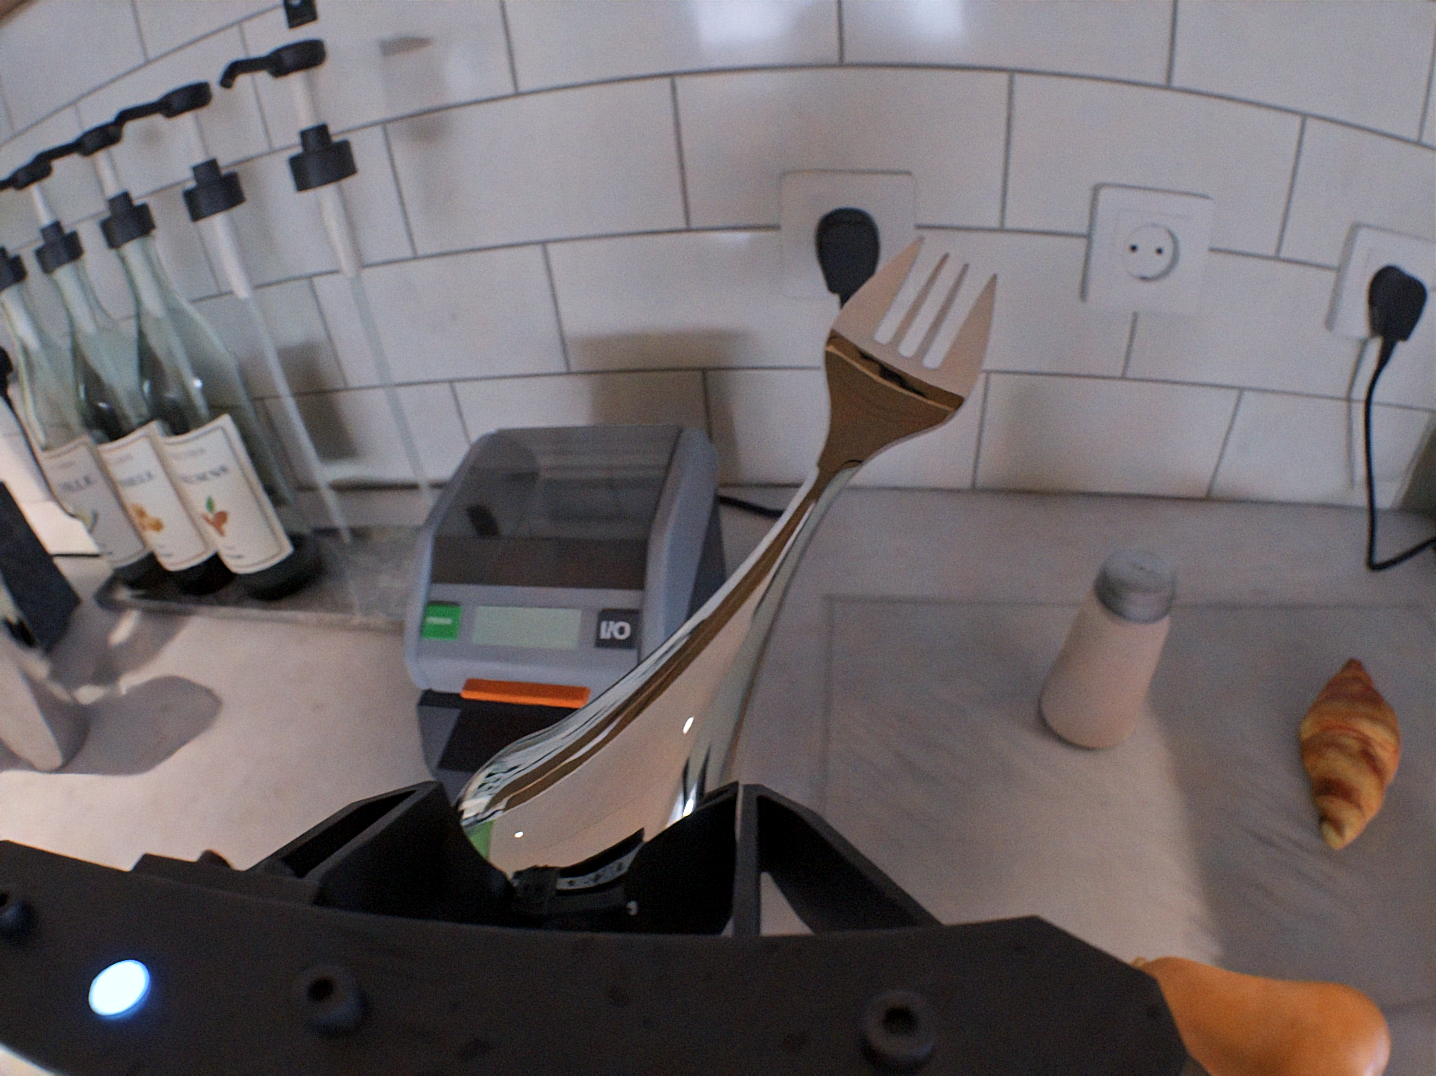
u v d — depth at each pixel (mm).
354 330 531
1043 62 355
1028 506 540
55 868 50
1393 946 250
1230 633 422
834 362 153
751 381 527
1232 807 330
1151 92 352
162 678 466
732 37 373
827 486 131
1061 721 370
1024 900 313
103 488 477
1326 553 469
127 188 453
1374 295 379
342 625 491
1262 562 470
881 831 351
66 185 449
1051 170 397
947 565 497
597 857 95
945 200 422
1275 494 517
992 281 157
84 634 512
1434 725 339
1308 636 410
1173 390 479
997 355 486
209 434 424
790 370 518
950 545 513
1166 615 316
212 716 436
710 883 102
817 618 469
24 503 724
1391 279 360
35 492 712
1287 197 371
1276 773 340
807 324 492
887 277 159
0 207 459
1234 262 409
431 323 522
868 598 478
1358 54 296
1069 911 305
